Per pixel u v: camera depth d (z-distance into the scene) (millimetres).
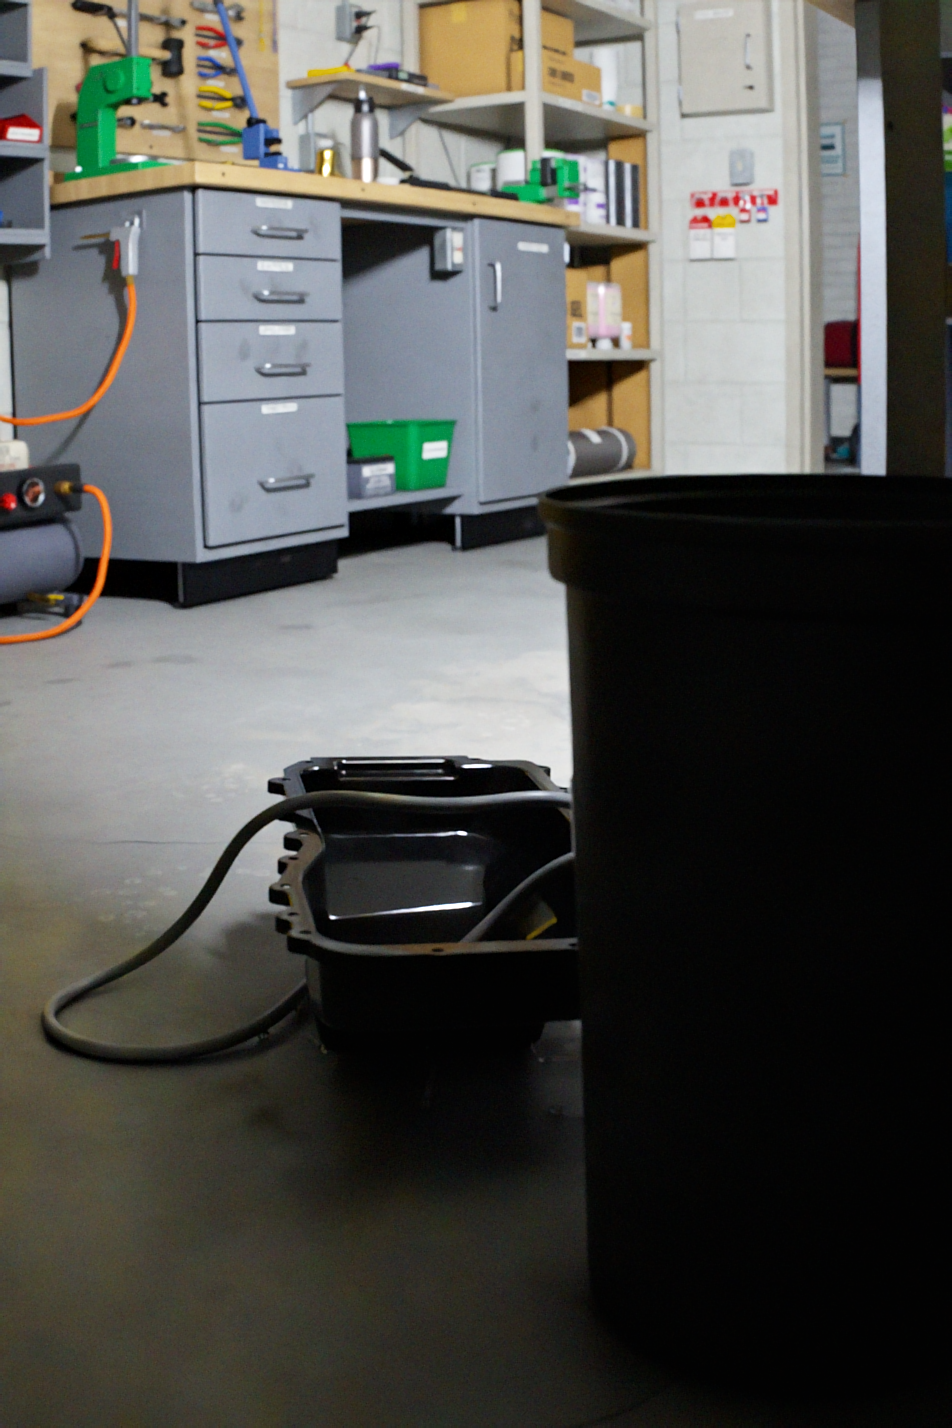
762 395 5135
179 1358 772
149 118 3650
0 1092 1077
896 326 879
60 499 3123
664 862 692
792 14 4778
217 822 1737
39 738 2146
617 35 4943
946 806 651
